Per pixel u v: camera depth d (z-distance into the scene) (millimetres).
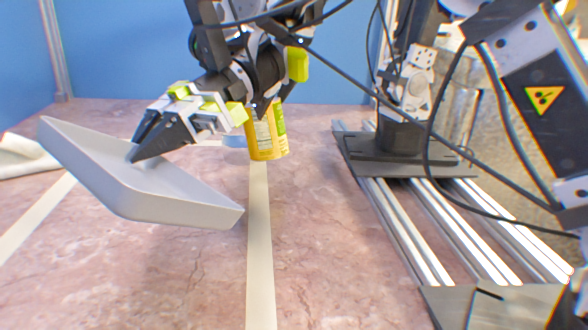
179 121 381
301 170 746
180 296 430
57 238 516
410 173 672
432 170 688
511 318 364
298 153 824
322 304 429
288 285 454
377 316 417
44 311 403
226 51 430
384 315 419
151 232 538
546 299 403
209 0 359
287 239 537
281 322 403
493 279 438
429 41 643
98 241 514
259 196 645
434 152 742
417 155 724
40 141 319
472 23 270
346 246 529
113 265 472
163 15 1045
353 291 450
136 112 1030
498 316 365
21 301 414
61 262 473
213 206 291
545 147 265
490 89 1211
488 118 1235
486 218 588
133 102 1114
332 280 465
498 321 359
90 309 408
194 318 403
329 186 690
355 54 1133
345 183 704
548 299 403
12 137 688
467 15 276
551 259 478
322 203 633
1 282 438
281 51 462
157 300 423
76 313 402
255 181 694
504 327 353
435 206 582
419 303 438
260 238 536
